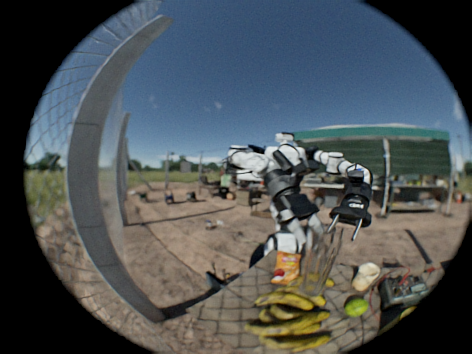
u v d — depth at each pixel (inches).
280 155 14.37
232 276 32.53
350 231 58.23
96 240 6.88
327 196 114.92
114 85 7.94
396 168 60.72
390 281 4.23
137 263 27.07
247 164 15.52
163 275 26.14
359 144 82.22
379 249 31.87
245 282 12.51
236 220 90.26
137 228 54.87
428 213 35.14
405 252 19.69
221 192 170.97
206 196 176.11
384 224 53.48
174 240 52.52
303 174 10.69
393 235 37.10
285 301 7.61
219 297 9.18
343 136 88.93
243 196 133.15
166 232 59.33
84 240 5.20
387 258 23.45
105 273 5.58
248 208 123.46
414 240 22.33
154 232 55.98
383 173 68.83
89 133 7.06
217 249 50.28
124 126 52.28
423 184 42.85
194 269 33.77
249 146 32.59
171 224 71.57
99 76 4.96
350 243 45.54
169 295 17.91
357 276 8.11
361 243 42.41
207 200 151.60
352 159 87.26
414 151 47.47
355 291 6.68
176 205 118.25
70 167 5.15
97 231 7.48
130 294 6.82
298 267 14.15
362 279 7.06
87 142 7.05
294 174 11.01
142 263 28.30
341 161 20.06
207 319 5.20
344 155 91.76
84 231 5.71
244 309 7.40
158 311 8.80
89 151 7.49
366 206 9.33
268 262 17.45
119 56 5.59
